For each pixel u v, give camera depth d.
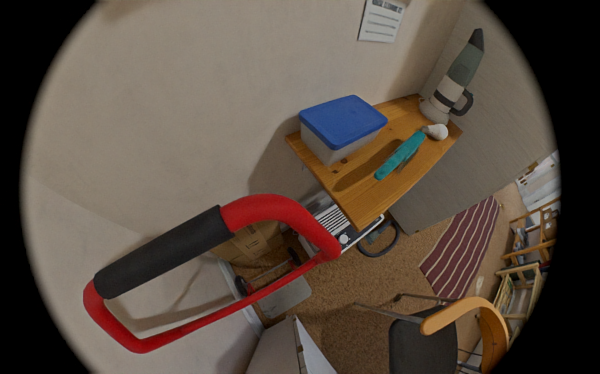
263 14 0.169
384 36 0.283
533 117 0.218
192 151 0.305
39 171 0.100
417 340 0.471
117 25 0.082
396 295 0.964
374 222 0.697
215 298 0.620
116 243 0.270
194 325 0.239
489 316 0.316
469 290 0.901
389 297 0.963
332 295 0.990
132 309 0.216
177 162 0.301
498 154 0.412
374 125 0.336
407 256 1.103
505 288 0.732
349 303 0.960
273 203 0.136
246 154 0.407
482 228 1.177
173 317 0.319
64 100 0.090
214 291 0.655
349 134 0.316
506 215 1.244
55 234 0.121
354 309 0.938
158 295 0.320
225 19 0.153
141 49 0.124
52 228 0.118
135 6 0.079
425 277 1.011
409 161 0.400
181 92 0.205
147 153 0.242
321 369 0.414
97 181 0.201
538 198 1.058
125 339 0.108
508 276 0.752
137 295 0.253
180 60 0.167
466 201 0.641
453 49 0.383
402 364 0.426
